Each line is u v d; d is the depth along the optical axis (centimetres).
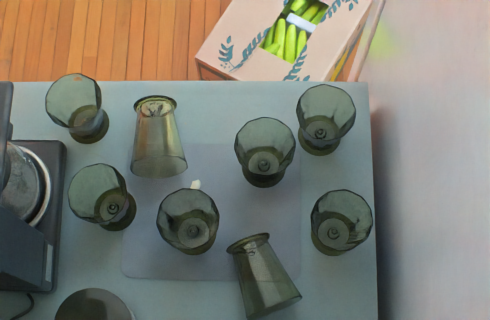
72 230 119.2
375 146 134.5
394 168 116.0
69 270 117.0
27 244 99.0
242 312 115.0
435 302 87.6
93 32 231.1
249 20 206.8
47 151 119.1
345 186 121.7
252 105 126.4
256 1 208.8
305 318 114.7
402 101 109.8
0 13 233.7
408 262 104.2
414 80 101.4
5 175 102.4
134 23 232.1
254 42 204.4
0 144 89.5
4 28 231.9
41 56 228.4
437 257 87.5
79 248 118.2
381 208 127.5
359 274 117.0
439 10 86.7
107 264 117.4
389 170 120.3
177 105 126.4
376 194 132.9
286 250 118.0
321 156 123.4
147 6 234.1
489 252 67.4
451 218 81.5
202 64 205.0
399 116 112.2
